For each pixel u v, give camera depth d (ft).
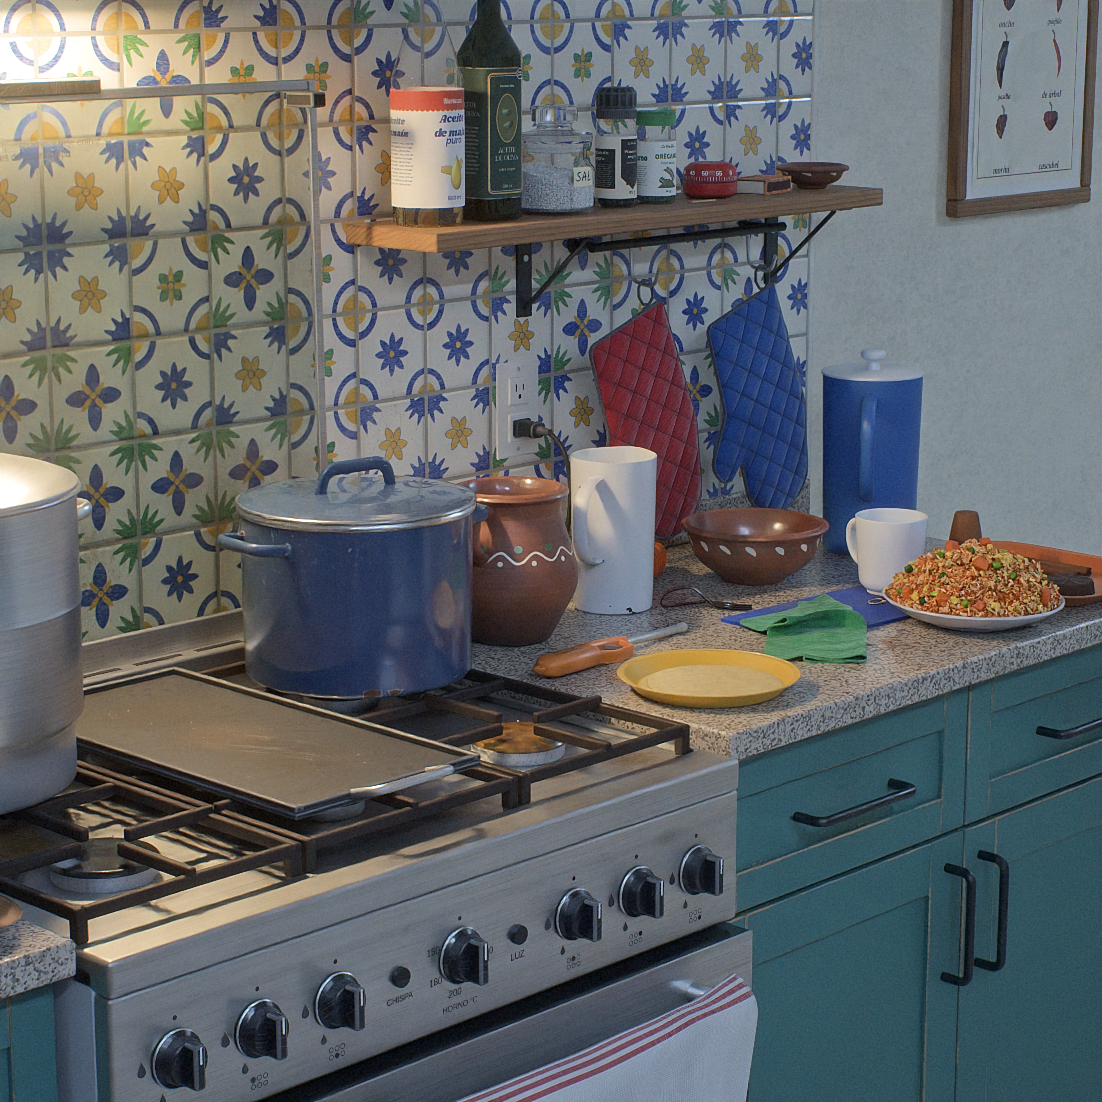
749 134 11.455
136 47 9.106
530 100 10.486
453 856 7.750
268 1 9.483
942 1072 10.075
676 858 8.491
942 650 9.748
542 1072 7.815
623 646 9.657
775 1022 9.308
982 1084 10.288
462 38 10.177
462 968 7.768
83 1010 7.006
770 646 9.776
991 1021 10.303
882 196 11.398
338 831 7.660
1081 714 10.435
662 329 10.834
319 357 9.679
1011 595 9.914
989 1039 10.312
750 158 11.483
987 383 13.020
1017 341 13.149
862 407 10.991
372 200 9.975
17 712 7.659
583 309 10.880
